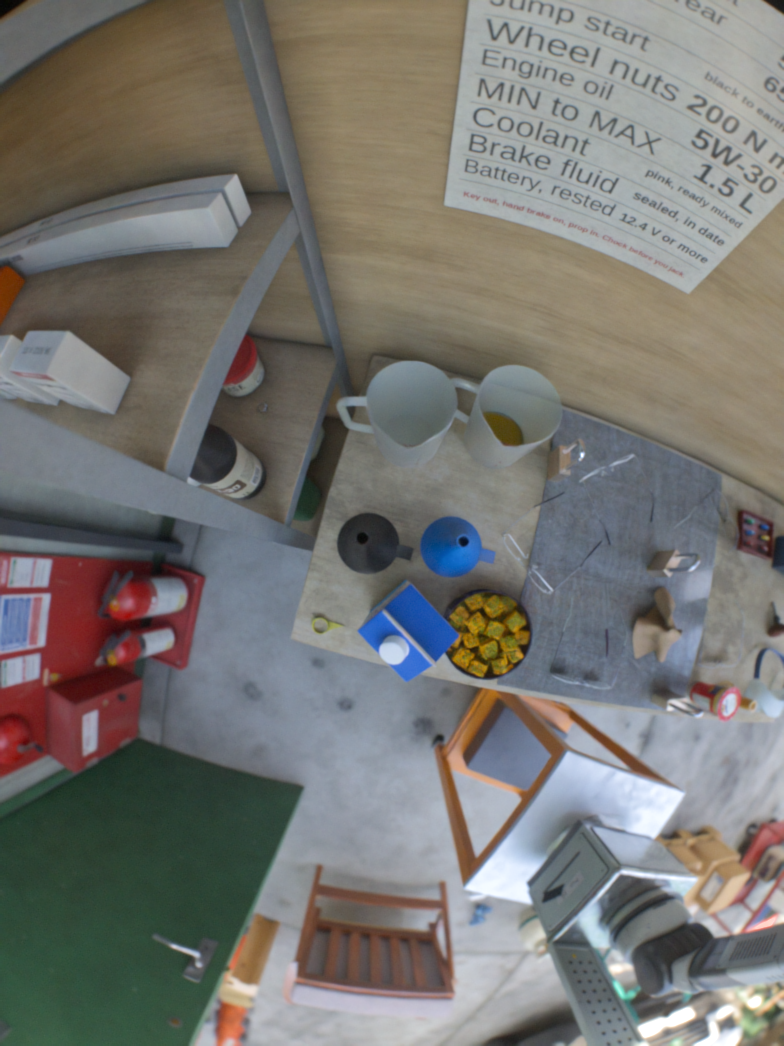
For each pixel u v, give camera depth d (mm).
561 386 614
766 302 245
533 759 1175
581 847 520
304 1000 674
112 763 1191
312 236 379
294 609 1536
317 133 229
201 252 305
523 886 626
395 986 765
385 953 1002
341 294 515
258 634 1528
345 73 155
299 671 1517
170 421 289
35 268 301
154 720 1496
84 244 275
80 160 206
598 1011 218
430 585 647
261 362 658
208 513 378
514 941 1382
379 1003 689
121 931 457
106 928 442
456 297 467
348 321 587
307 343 688
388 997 711
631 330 410
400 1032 1280
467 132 207
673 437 629
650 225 240
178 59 109
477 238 348
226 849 942
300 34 108
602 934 391
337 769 1484
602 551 646
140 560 1369
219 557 1553
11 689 720
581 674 630
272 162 267
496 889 627
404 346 632
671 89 88
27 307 307
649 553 646
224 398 674
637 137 152
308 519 1035
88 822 801
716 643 634
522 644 626
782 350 291
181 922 576
